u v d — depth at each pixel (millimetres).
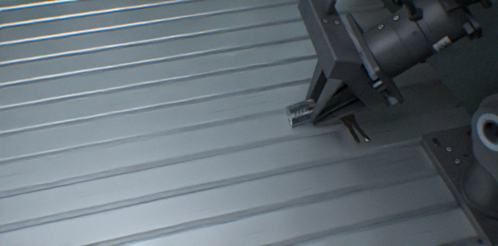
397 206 521
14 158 560
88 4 762
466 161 549
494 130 447
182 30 720
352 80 513
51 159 558
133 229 499
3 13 745
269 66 681
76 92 632
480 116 449
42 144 573
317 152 569
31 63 668
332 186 537
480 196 495
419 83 651
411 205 522
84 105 616
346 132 590
